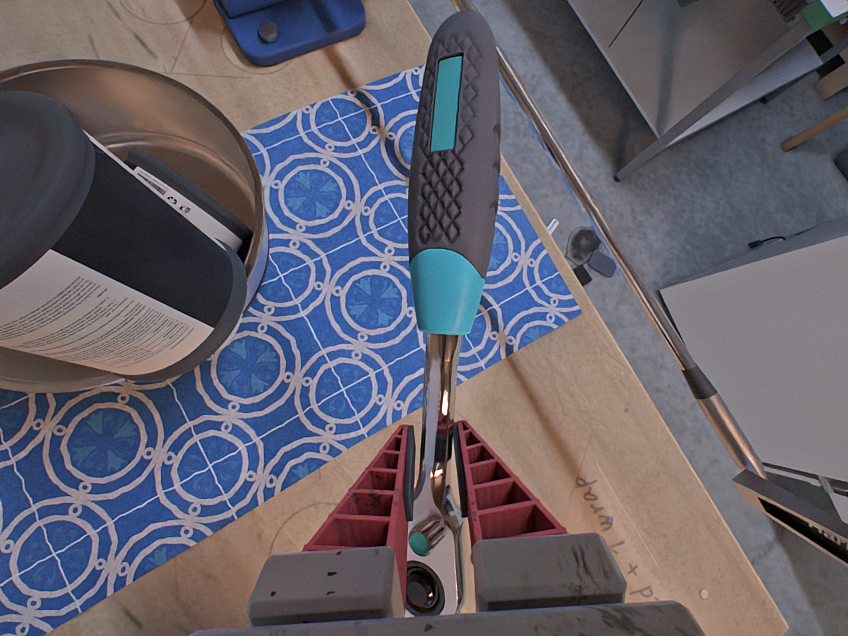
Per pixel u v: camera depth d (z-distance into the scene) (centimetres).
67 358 15.0
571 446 33.1
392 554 7.4
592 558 6.9
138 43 33.6
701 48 133.2
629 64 127.2
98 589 25.9
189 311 16.7
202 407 28.8
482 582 6.7
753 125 160.5
